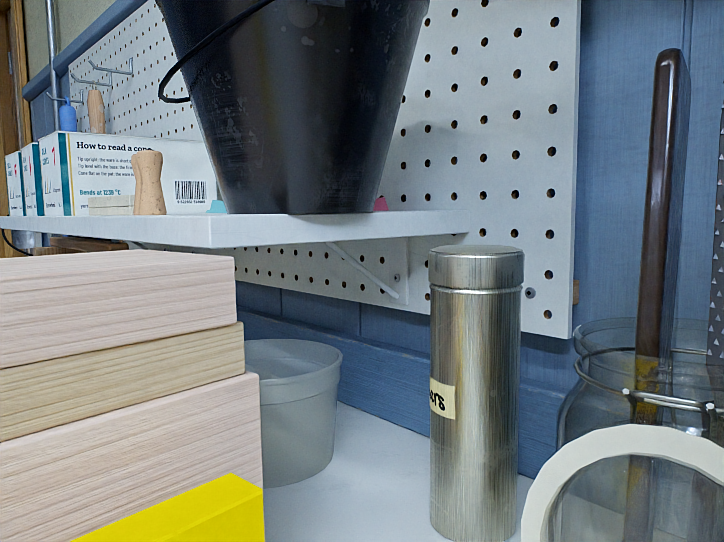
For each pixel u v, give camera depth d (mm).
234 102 271
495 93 363
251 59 259
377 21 266
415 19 291
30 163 586
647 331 207
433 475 308
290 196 283
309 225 296
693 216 302
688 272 306
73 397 189
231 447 236
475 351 281
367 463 394
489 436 287
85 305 188
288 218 287
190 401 220
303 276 548
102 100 912
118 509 200
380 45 273
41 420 181
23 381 177
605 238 340
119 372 200
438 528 306
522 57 345
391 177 443
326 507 336
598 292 346
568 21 321
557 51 328
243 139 277
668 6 301
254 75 262
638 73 317
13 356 173
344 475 377
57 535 185
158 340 211
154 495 210
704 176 296
